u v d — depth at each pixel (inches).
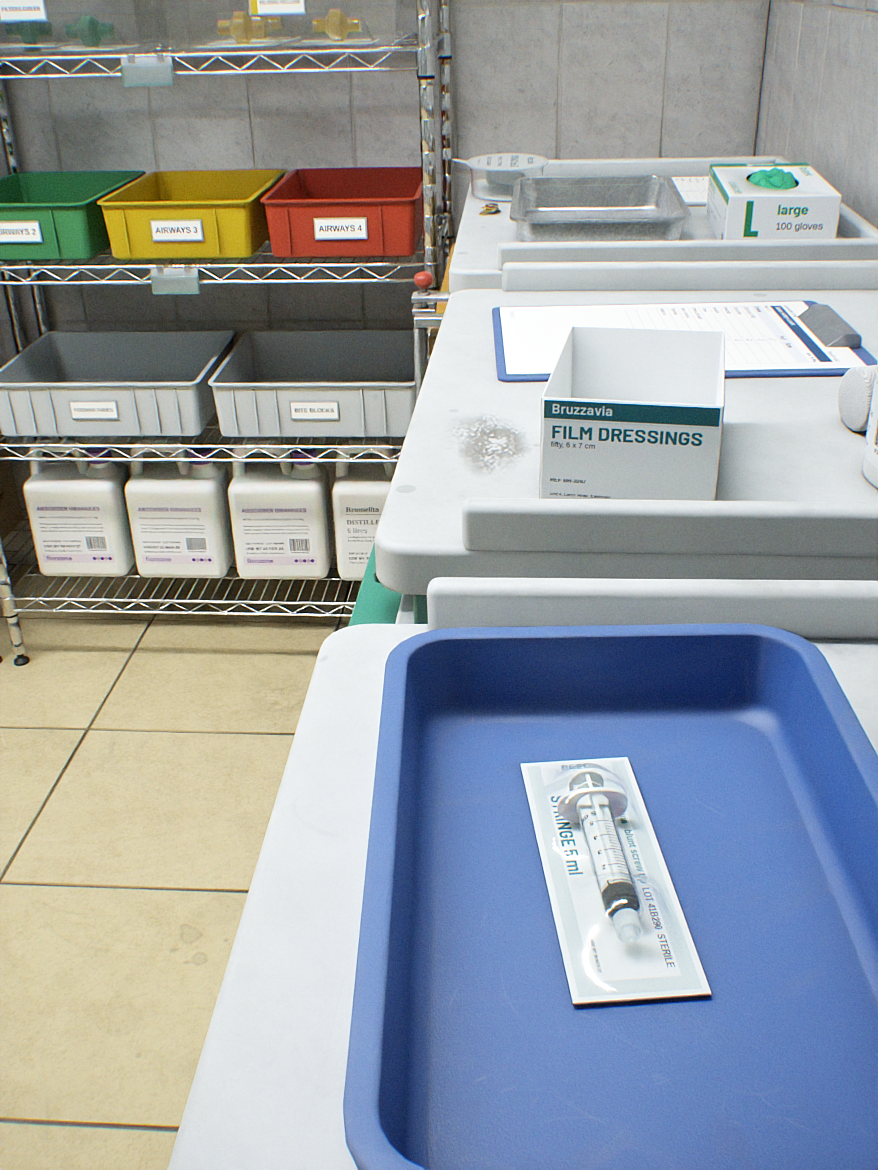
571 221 52.26
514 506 26.64
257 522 91.18
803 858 17.43
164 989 64.71
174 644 97.78
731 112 87.97
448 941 16.13
